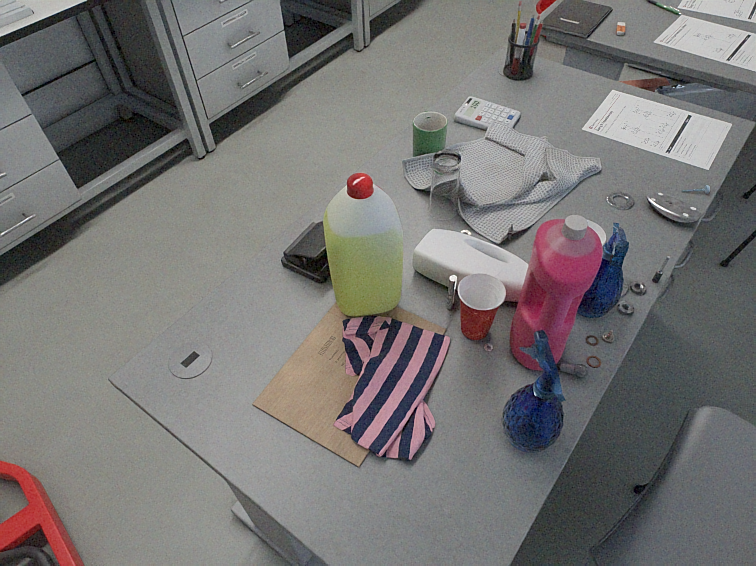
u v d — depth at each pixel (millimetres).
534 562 1425
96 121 2668
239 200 2344
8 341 1912
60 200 2069
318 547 774
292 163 2493
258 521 1337
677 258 1096
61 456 1642
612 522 1482
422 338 978
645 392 1722
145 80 2573
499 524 787
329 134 2626
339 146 2564
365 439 859
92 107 2566
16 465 1541
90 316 1971
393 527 788
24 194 1953
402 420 873
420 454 855
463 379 937
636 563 993
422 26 3279
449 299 1009
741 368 1767
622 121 1389
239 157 2531
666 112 1407
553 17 1723
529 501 806
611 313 1016
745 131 1348
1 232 1949
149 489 1572
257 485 832
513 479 827
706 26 1677
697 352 1808
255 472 844
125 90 2661
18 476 1520
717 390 1720
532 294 863
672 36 1647
